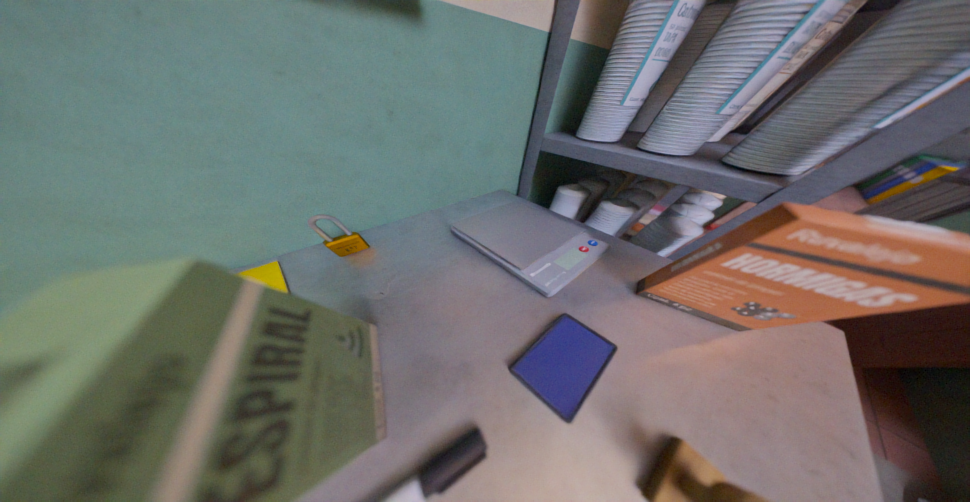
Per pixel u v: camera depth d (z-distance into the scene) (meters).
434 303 0.226
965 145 2.428
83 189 0.153
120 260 0.191
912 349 0.823
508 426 0.147
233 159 0.189
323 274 0.251
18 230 0.149
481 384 0.167
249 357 0.077
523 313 0.221
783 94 0.761
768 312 0.179
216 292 0.075
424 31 0.206
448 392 0.162
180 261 0.070
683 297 0.214
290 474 0.073
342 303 0.220
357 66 0.195
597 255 0.277
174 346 0.059
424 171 0.325
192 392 0.058
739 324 0.206
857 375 0.924
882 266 0.119
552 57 0.297
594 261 0.273
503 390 0.164
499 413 0.153
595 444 0.142
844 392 0.175
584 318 0.220
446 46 0.226
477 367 0.177
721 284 0.180
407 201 0.347
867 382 0.902
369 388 0.143
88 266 0.182
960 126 0.151
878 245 0.113
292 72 0.174
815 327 0.224
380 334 0.196
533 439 0.142
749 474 0.134
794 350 0.202
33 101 0.122
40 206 0.148
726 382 0.177
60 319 0.053
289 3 0.150
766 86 0.335
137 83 0.137
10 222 0.145
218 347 0.069
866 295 0.134
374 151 0.258
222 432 0.061
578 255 0.274
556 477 0.129
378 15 0.180
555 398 0.154
